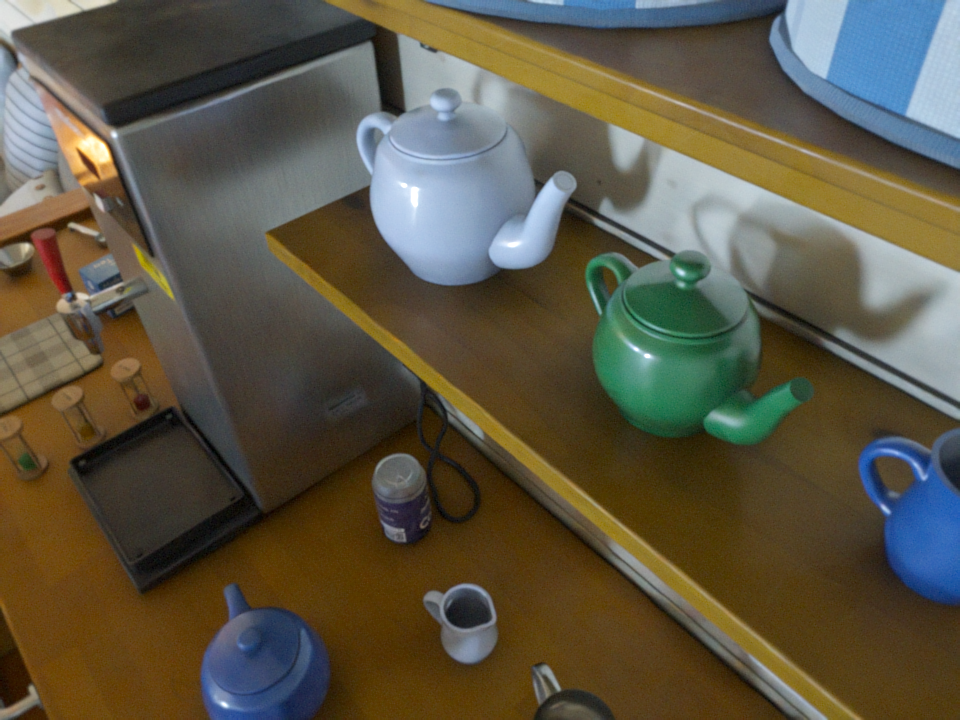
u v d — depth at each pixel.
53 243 0.774
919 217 0.229
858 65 0.248
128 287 0.854
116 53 0.710
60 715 0.852
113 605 0.948
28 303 1.405
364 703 0.845
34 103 2.167
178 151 0.689
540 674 0.749
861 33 0.244
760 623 0.404
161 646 0.906
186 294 0.769
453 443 1.111
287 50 0.707
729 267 0.587
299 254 0.671
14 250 1.489
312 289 0.872
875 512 0.450
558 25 0.330
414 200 0.562
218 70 0.675
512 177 0.571
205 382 0.869
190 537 0.965
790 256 0.540
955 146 0.228
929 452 0.394
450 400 0.557
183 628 0.921
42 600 0.958
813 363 0.542
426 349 0.573
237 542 1.006
